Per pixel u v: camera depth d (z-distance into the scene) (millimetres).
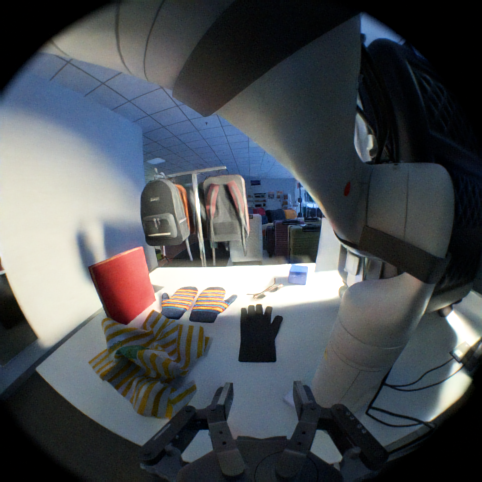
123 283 412
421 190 55
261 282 631
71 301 1354
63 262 1307
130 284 438
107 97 1355
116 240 2230
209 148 4598
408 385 120
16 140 537
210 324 417
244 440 56
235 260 2413
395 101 107
